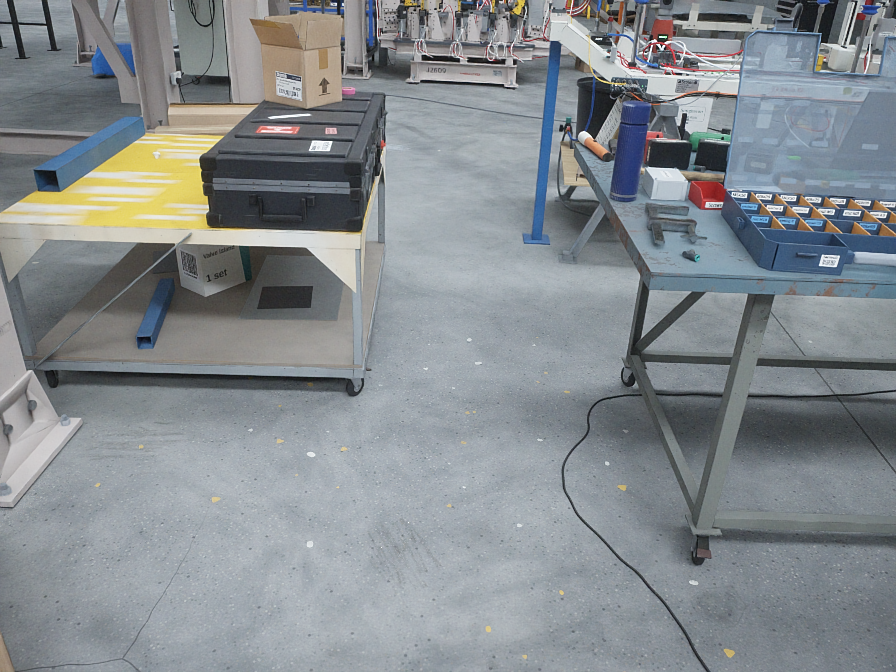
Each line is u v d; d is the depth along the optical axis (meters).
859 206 1.688
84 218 2.260
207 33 7.361
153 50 5.058
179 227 2.221
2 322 2.034
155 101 5.219
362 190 2.222
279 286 2.970
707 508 1.850
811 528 1.877
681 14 8.078
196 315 2.726
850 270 1.498
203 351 2.495
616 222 1.766
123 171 2.710
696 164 2.147
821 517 1.880
